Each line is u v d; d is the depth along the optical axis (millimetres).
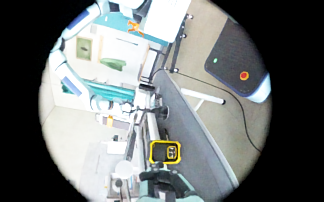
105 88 2000
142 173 200
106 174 2288
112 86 2005
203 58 1202
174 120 440
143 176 194
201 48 1259
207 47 1157
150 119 589
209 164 248
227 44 620
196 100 1211
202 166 261
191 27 1547
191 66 1413
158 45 2676
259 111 586
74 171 2044
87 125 3139
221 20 970
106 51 2540
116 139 2490
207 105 1042
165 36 237
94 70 2775
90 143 2732
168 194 124
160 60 2785
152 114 623
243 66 508
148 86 745
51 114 2870
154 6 195
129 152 457
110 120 646
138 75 2948
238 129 708
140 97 787
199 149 287
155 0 188
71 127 2864
